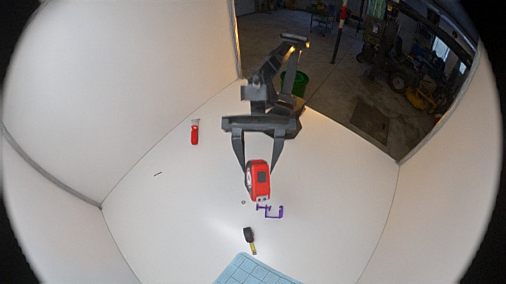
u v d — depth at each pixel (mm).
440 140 299
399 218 387
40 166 212
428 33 2282
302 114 840
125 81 486
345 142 721
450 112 241
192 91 820
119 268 347
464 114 149
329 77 2347
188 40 617
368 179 597
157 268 432
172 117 800
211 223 555
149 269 423
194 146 765
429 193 274
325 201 572
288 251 477
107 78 410
